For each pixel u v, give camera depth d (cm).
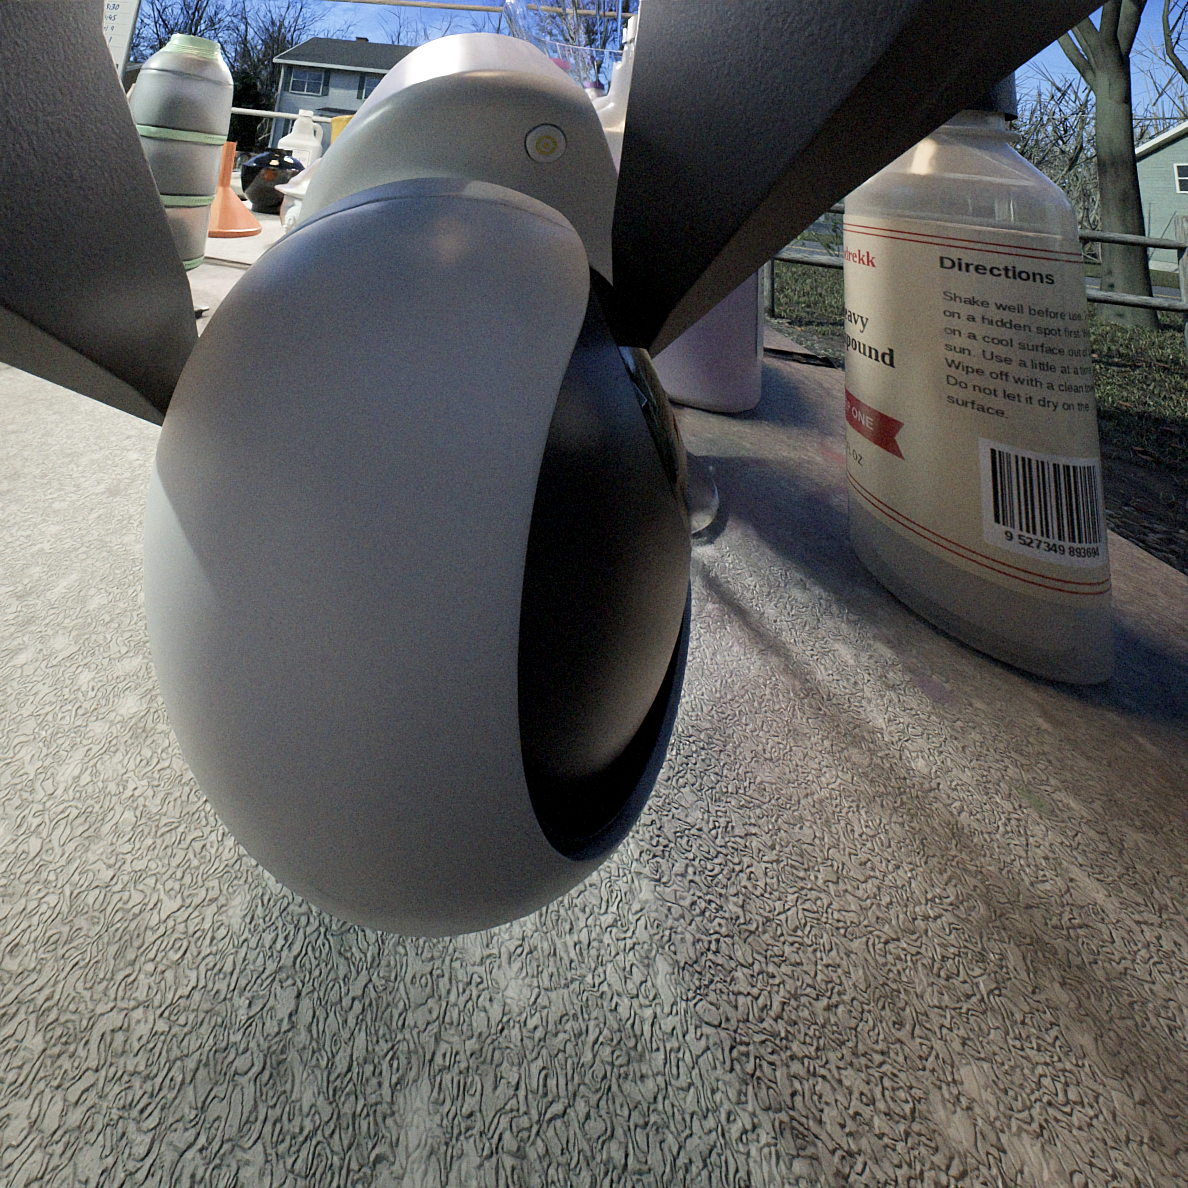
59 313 5.2
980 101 15.0
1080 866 8.4
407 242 5.6
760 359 25.5
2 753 8.2
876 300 15.3
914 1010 6.7
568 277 5.6
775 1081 6.0
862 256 16.0
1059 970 7.2
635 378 5.5
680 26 6.6
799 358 36.1
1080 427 12.6
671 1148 5.5
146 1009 6.0
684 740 9.7
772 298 371.4
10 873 6.9
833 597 13.7
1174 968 7.4
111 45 219.0
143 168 7.1
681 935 7.1
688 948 7.0
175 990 6.1
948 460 13.3
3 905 6.6
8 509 13.3
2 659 9.6
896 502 14.0
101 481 14.8
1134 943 7.6
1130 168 545.2
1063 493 12.3
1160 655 13.1
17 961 6.2
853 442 15.6
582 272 5.8
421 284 5.1
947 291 13.9
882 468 14.5
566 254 5.9
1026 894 8.0
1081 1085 6.2
